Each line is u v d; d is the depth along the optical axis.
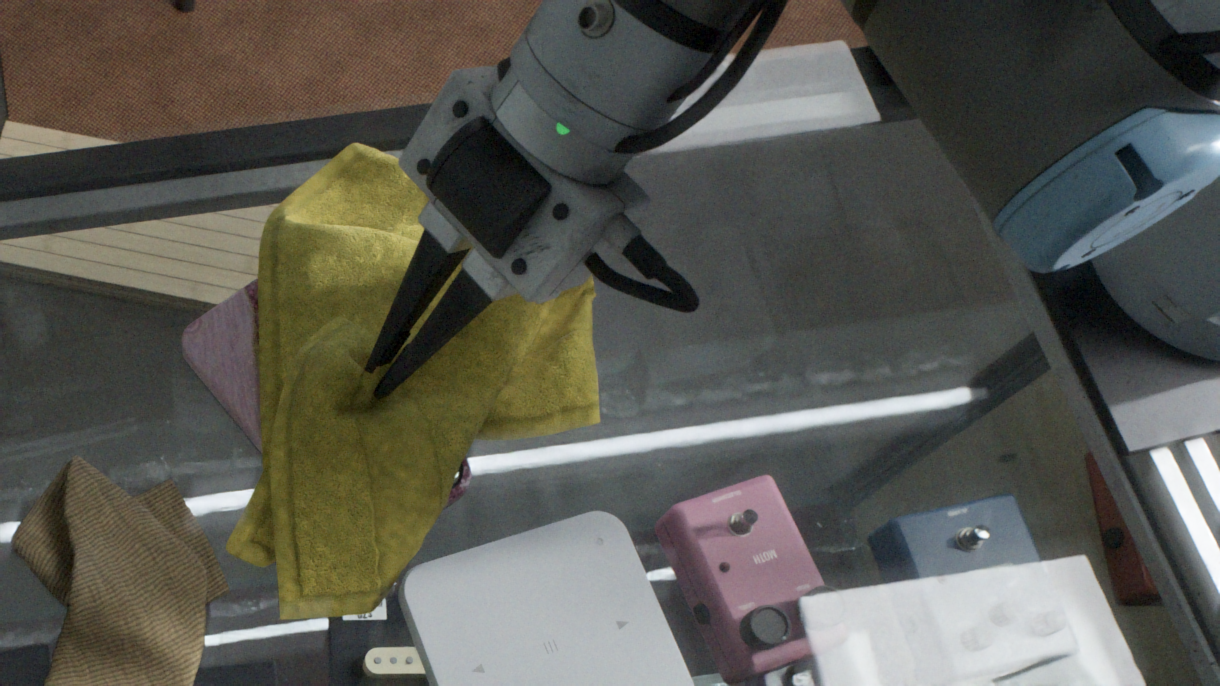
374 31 1.792
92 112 1.756
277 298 0.593
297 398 0.570
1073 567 1.103
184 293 1.638
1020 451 1.148
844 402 1.639
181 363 1.655
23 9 1.803
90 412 1.636
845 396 1.641
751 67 0.662
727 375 1.649
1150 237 0.549
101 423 1.632
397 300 0.530
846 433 1.627
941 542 0.806
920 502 1.306
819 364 1.653
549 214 0.449
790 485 1.607
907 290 1.683
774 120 0.658
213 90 1.765
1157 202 0.381
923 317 1.672
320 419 0.556
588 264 0.470
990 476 1.193
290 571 0.571
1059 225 0.383
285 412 0.575
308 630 1.388
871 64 0.662
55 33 1.792
